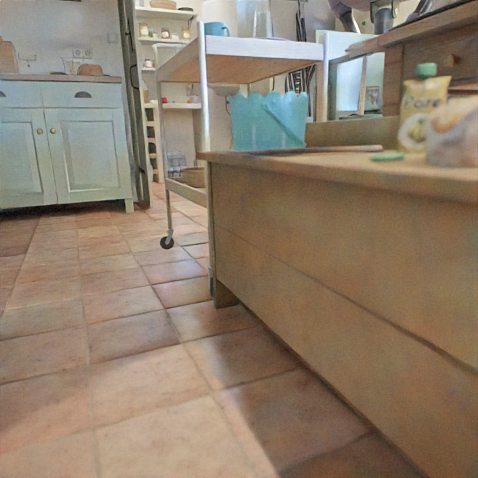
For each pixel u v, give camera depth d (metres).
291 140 0.875
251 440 0.668
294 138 0.870
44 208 2.974
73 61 2.837
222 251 1.064
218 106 4.977
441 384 0.433
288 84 3.508
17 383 0.843
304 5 3.423
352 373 0.585
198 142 4.781
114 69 2.954
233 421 0.713
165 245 1.801
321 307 0.640
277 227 0.747
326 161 0.553
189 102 4.634
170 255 1.730
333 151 0.741
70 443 0.673
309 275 0.662
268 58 1.217
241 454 0.640
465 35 0.879
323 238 0.609
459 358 0.407
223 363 0.895
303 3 3.416
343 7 2.340
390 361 0.505
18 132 2.360
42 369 0.892
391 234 0.474
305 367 0.879
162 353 0.944
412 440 0.487
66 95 2.413
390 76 1.093
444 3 3.046
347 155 0.684
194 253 1.749
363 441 0.659
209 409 0.747
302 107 0.874
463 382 0.406
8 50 2.404
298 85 3.493
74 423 0.720
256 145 0.870
